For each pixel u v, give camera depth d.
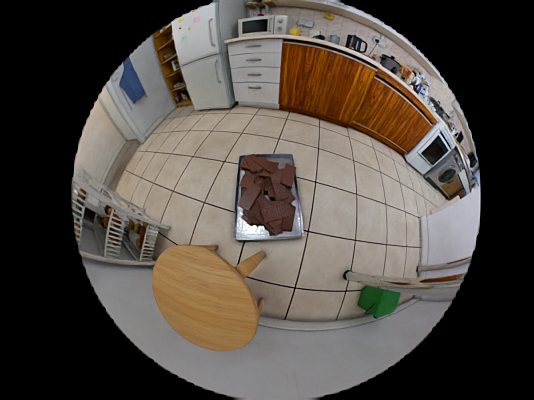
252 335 0.159
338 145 1.006
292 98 0.977
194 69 0.618
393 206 0.795
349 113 0.926
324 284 0.580
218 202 0.748
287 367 0.129
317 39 0.354
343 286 0.569
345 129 1.132
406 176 0.962
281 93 0.949
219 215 0.716
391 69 0.367
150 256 0.469
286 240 0.680
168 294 0.172
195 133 1.016
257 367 0.119
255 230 0.693
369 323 0.352
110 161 0.818
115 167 0.866
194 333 0.135
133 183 0.767
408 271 0.552
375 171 0.925
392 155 1.070
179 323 0.139
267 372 0.100
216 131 1.017
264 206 0.670
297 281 0.590
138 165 0.862
